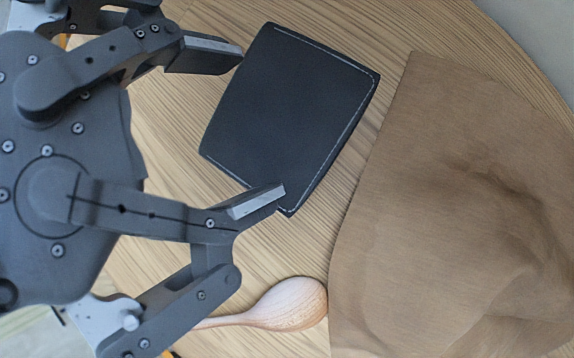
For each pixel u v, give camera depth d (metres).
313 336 0.189
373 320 0.132
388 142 0.145
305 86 0.138
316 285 0.171
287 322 0.160
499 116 0.117
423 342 0.112
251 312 0.174
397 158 0.146
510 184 0.122
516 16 0.100
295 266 0.181
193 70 0.105
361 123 0.150
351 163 0.157
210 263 0.082
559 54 0.091
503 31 0.110
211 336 0.226
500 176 0.125
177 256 0.215
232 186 0.183
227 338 0.219
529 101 0.114
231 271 0.083
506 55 0.113
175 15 0.173
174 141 0.192
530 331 0.127
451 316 0.105
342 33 0.142
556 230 0.112
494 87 0.110
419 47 0.131
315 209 0.169
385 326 0.127
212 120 0.160
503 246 0.099
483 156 0.130
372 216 0.142
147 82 0.192
